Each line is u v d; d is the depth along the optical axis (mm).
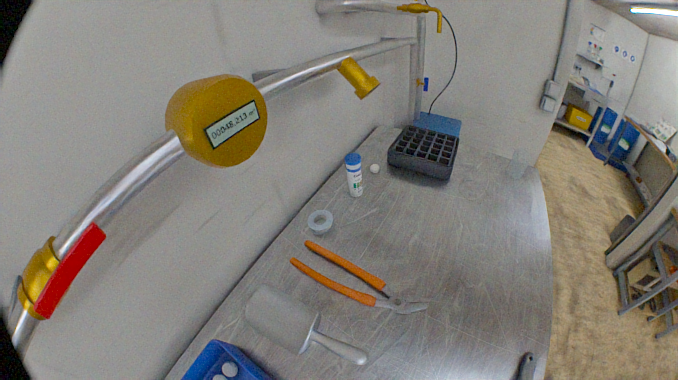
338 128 519
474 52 762
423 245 371
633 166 1404
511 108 833
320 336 246
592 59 1504
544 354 189
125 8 76
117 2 64
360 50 337
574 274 961
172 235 217
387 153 534
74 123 77
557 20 445
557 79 609
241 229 335
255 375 188
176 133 134
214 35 184
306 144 430
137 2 83
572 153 2001
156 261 197
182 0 125
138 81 129
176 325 228
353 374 226
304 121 401
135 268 167
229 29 197
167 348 207
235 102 147
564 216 1330
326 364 237
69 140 76
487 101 883
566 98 2286
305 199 487
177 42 148
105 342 108
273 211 399
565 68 554
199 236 259
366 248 377
